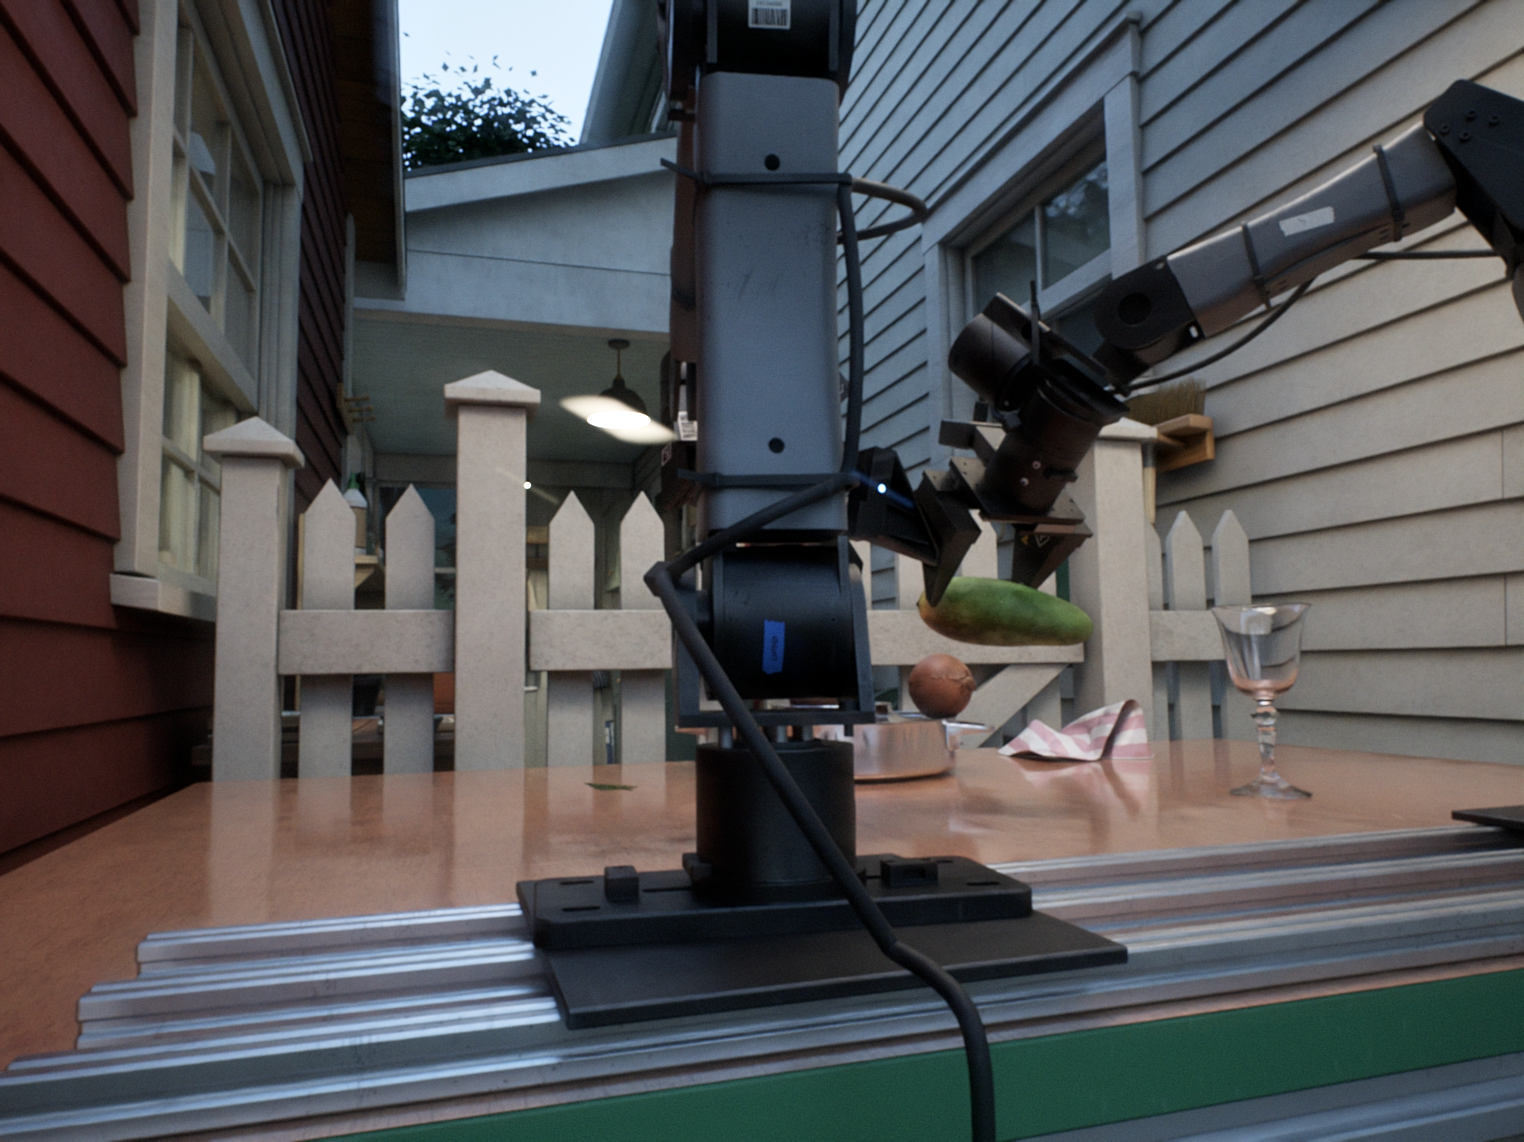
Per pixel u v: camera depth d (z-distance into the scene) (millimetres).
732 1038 323
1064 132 2452
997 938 363
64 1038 352
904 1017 340
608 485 8258
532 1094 300
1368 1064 381
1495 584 1447
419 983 361
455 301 4220
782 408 428
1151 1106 352
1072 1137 353
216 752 1286
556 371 5724
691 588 414
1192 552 1793
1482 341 1464
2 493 875
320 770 1366
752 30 429
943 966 331
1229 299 721
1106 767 1184
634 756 1486
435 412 6597
